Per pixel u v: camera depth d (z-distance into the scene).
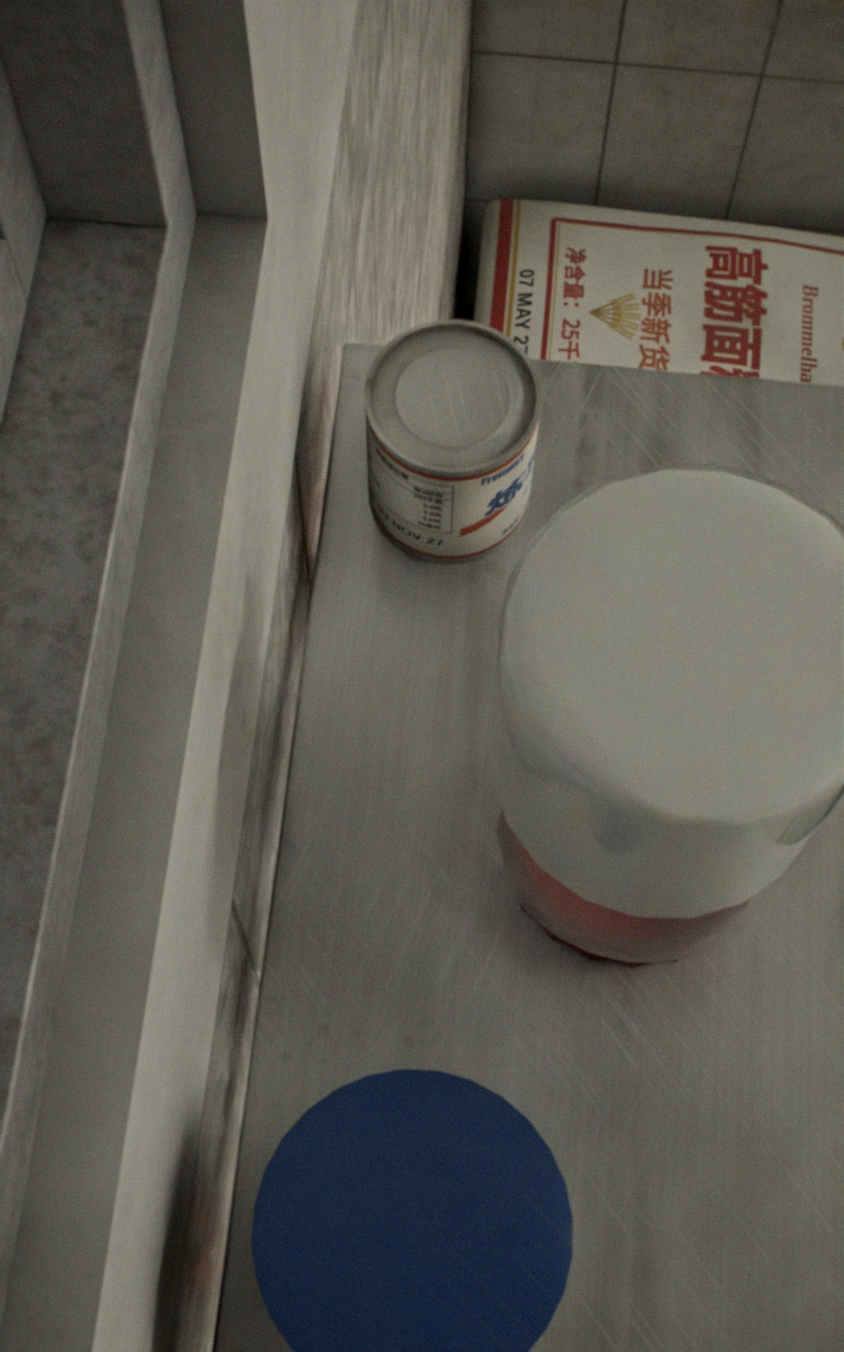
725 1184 0.692
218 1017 0.661
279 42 0.595
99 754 0.525
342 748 0.759
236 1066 0.731
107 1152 0.485
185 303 0.592
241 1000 0.729
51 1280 0.472
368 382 0.735
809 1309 0.675
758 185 2.571
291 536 0.761
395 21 1.075
